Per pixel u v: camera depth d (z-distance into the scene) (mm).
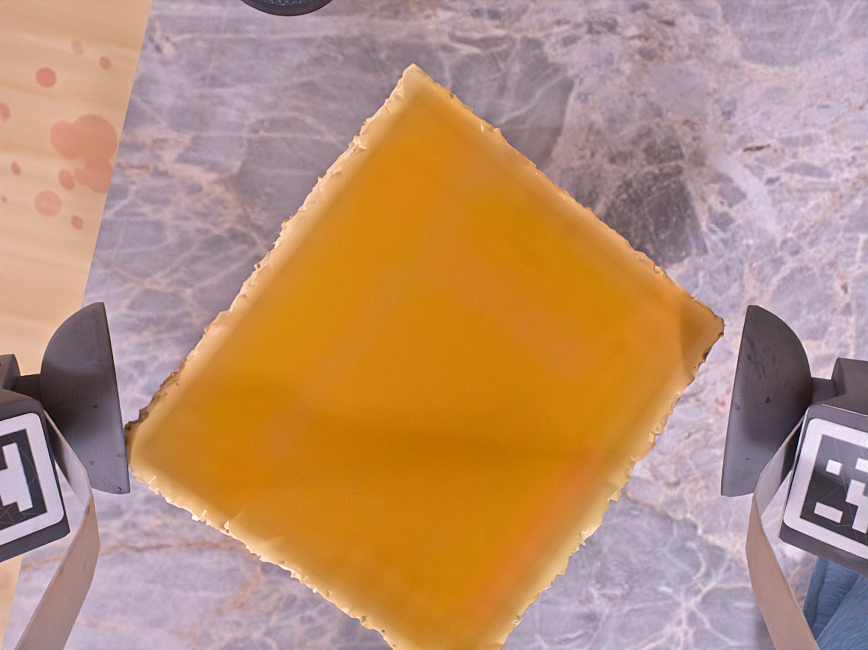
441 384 125
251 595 169
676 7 178
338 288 121
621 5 176
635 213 179
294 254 120
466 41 170
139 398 163
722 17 180
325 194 120
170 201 162
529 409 127
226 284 164
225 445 119
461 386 125
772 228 185
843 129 187
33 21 158
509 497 127
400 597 125
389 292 122
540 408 128
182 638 167
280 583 170
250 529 120
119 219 160
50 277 162
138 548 164
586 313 128
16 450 94
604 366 129
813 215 187
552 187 127
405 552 125
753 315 120
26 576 161
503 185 125
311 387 121
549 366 128
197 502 119
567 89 175
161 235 162
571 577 181
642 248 180
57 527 98
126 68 162
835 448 94
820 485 96
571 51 174
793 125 184
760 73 182
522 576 128
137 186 160
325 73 165
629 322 130
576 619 182
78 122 161
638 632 185
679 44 178
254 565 169
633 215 179
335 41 165
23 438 95
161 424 117
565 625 182
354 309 122
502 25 171
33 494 96
